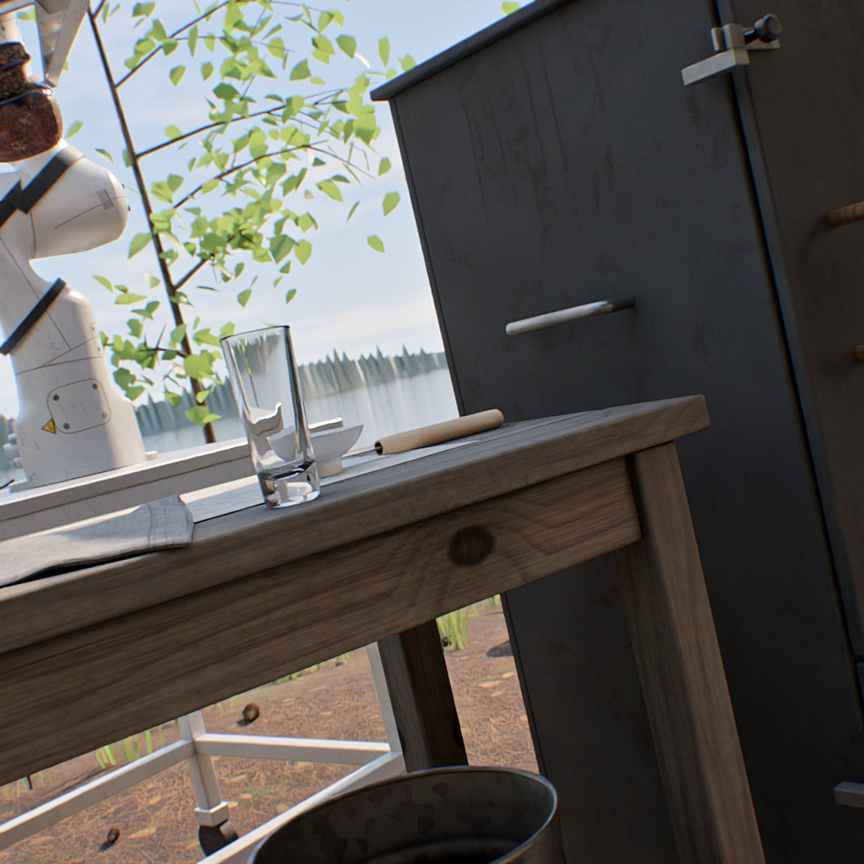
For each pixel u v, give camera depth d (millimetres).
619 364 1056
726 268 948
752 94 905
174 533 646
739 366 958
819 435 919
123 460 1470
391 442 933
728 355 964
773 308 924
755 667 1009
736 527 994
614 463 839
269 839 961
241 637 653
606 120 1010
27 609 568
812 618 954
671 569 852
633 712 1133
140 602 602
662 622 854
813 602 951
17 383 1474
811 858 1006
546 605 1197
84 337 1469
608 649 1142
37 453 1450
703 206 952
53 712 589
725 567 1012
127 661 614
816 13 965
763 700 1010
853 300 959
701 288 971
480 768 1017
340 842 1018
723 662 1035
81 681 598
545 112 1061
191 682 634
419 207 1223
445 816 1033
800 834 1009
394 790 1038
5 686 576
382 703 1546
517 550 778
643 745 1132
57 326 1448
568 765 1222
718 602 1025
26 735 580
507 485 754
